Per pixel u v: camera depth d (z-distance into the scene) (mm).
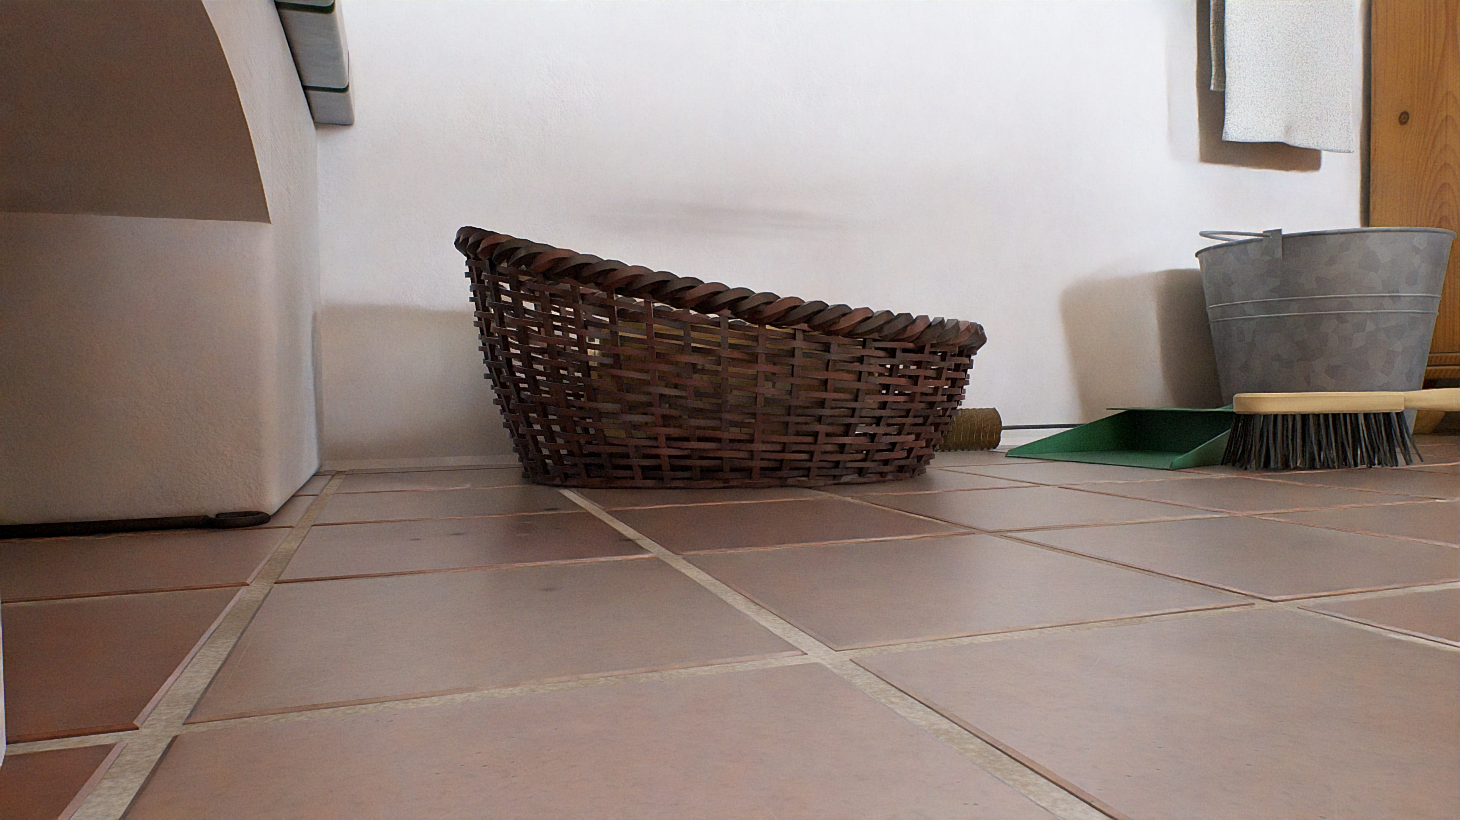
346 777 219
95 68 493
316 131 1043
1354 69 1539
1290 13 1397
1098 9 1374
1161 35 1412
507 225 1112
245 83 553
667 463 806
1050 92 1352
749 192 1209
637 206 1162
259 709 267
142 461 630
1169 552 493
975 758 230
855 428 817
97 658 319
